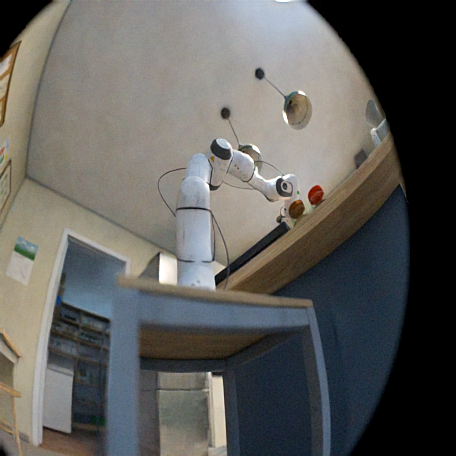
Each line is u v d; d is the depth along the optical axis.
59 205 2.252
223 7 1.000
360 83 1.040
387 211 0.342
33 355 1.422
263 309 0.325
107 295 4.392
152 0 0.957
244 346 0.553
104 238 2.568
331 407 0.380
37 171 1.998
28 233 1.823
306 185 2.348
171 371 0.588
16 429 0.707
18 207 1.807
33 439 1.022
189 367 0.610
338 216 0.420
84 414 3.096
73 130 1.743
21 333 1.411
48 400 1.992
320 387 0.281
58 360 3.246
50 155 1.890
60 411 2.043
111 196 2.443
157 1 0.969
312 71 1.257
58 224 2.155
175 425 1.454
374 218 0.396
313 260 0.571
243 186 2.413
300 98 0.972
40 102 1.410
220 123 1.833
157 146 2.008
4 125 0.942
